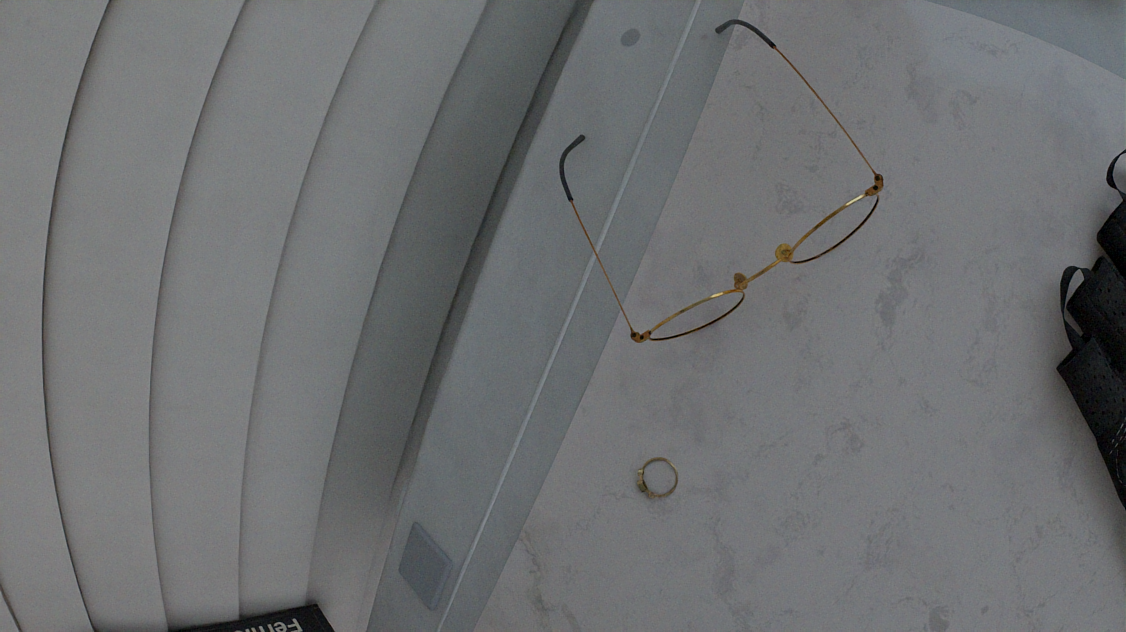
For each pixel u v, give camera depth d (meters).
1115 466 0.093
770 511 0.193
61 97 0.179
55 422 0.249
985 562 0.131
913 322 0.163
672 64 0.238
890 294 0.170
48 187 0.195
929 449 0.155
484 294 0.309
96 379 0.271
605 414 0.249
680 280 0.229
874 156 0.175
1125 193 0.099
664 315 0.233
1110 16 0.089
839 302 0.184
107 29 0.188
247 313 0.360
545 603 0.261
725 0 0.220
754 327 0.206
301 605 0.531
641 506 0.232
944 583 0.140
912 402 0.161
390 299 0.474
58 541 0.257
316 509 0.495
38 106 0.168
